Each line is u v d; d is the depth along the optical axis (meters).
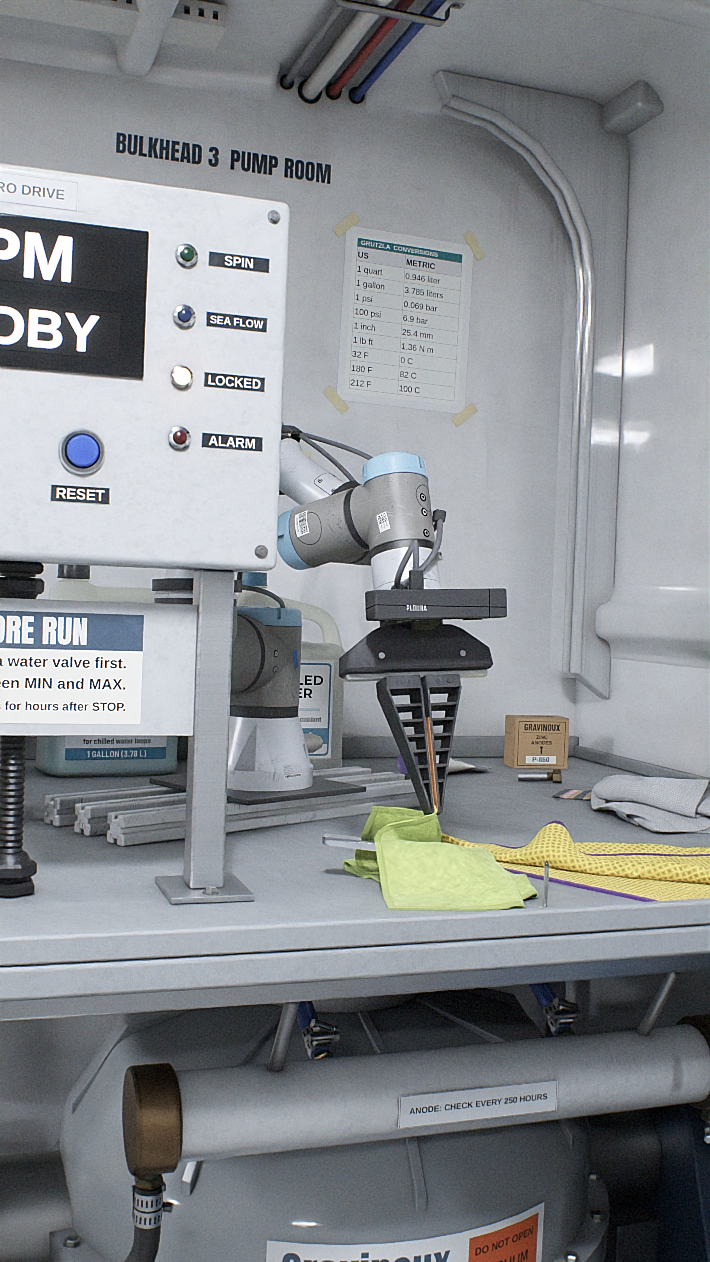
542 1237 1.224
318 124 1.928
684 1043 1.121
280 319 0.980
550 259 2.068
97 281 0.928
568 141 1.944
